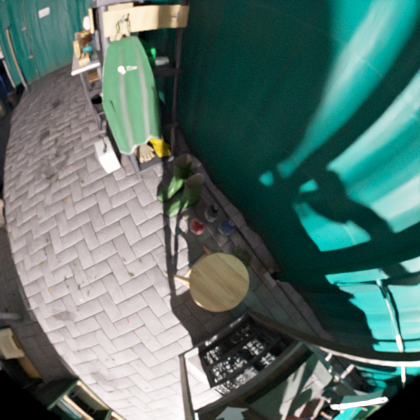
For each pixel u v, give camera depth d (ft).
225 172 3.808
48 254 2.657
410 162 0.823
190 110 3.870
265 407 0.571
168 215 3.870
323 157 1.762
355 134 1.296
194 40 2.569
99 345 1.958
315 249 2.432
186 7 1.376
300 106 1.668
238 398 0.744
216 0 1.600
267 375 0.959
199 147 4.333
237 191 3.738
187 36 2.640
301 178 2.192
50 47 4.874
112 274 2.992
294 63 1.419
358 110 1.156
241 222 4.290
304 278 2.504
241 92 2.286
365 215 1.462
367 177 1.350
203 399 1.601
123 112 2.164
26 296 1.766
